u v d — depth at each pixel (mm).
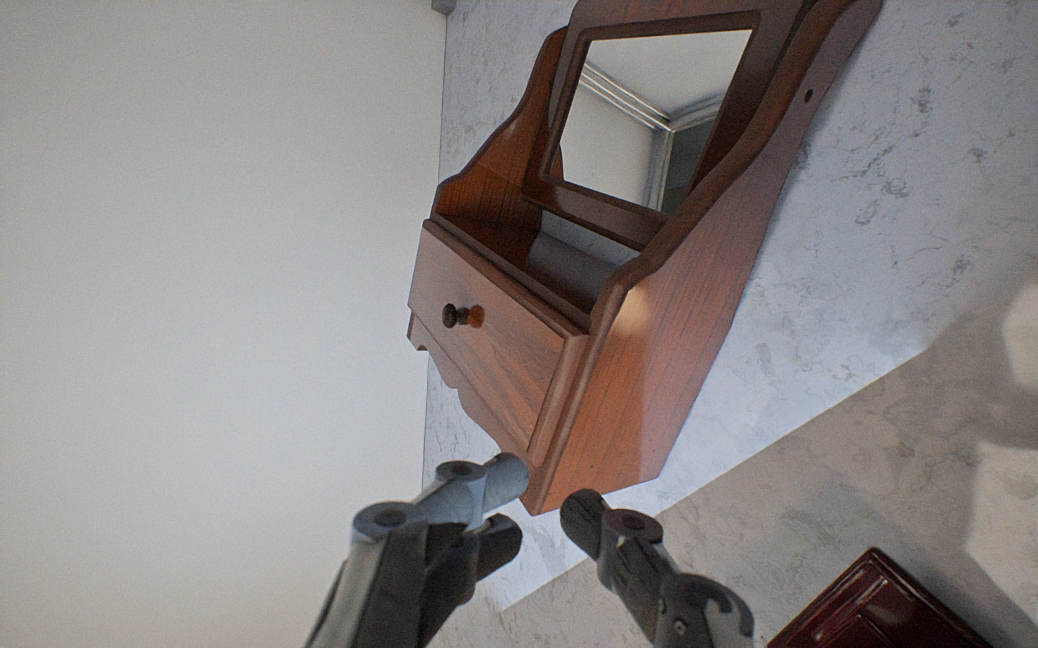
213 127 503
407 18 612
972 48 194
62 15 427
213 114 502
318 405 606
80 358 463
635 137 306
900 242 214
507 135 388
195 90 490
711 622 92
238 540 569
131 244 475
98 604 496
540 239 400
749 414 274
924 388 206
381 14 592
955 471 197
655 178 291
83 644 492
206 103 497
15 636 460
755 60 234
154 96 472
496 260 298
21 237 429
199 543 545
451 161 629
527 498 265
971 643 189
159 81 472
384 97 607
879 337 220
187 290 508
